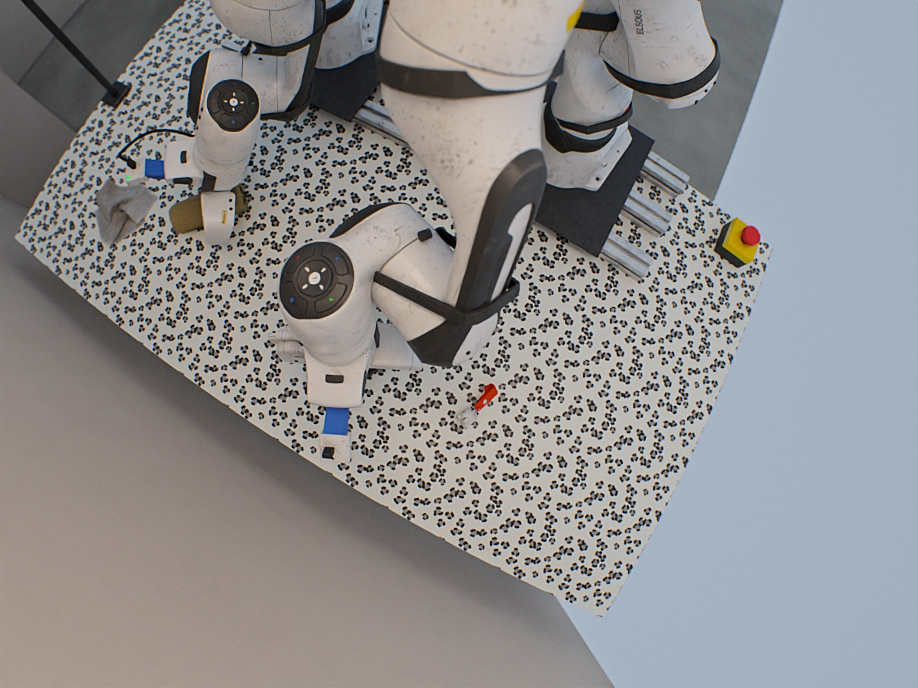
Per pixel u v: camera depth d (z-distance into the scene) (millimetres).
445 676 456
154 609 294
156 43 826
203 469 607
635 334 816
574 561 767
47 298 760
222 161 552
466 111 243
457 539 760
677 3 342
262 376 768
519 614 793
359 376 505
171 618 298
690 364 817
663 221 808
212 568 403
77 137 792
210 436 749
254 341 774
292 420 764
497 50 209
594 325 812
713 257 843
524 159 276
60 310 760
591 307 815
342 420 524
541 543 767
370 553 703
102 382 623
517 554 763
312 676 339
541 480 779
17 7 1285
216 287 779
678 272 834
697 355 819
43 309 692
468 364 792
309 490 820
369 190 814
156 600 305
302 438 762
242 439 850
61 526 295
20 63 1500
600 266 825
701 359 819
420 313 418
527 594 948
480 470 775
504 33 201
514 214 299
